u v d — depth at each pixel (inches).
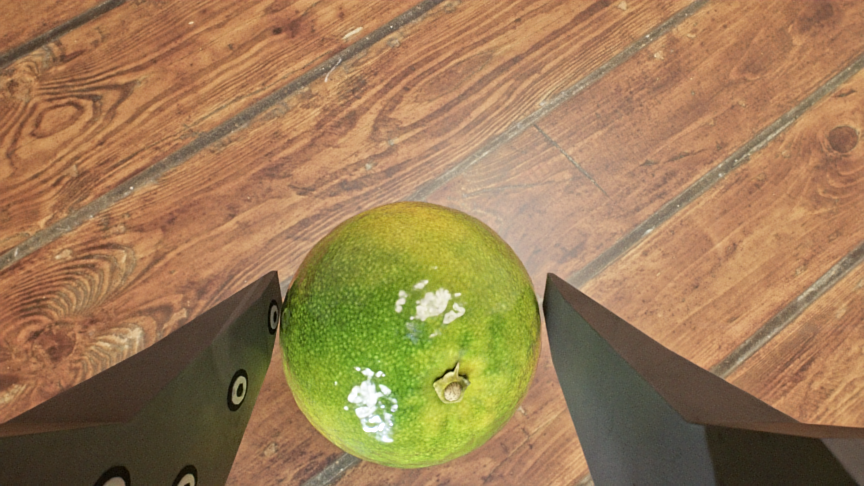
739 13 9.92
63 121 8.24
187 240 8.20
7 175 8.04
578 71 9.38
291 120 8.66
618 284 8.89
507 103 9.13
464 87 9.09
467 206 8.79
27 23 8.40
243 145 8.51
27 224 7.97
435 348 4.00
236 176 8.42
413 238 4.25
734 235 9.26
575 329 4.19
